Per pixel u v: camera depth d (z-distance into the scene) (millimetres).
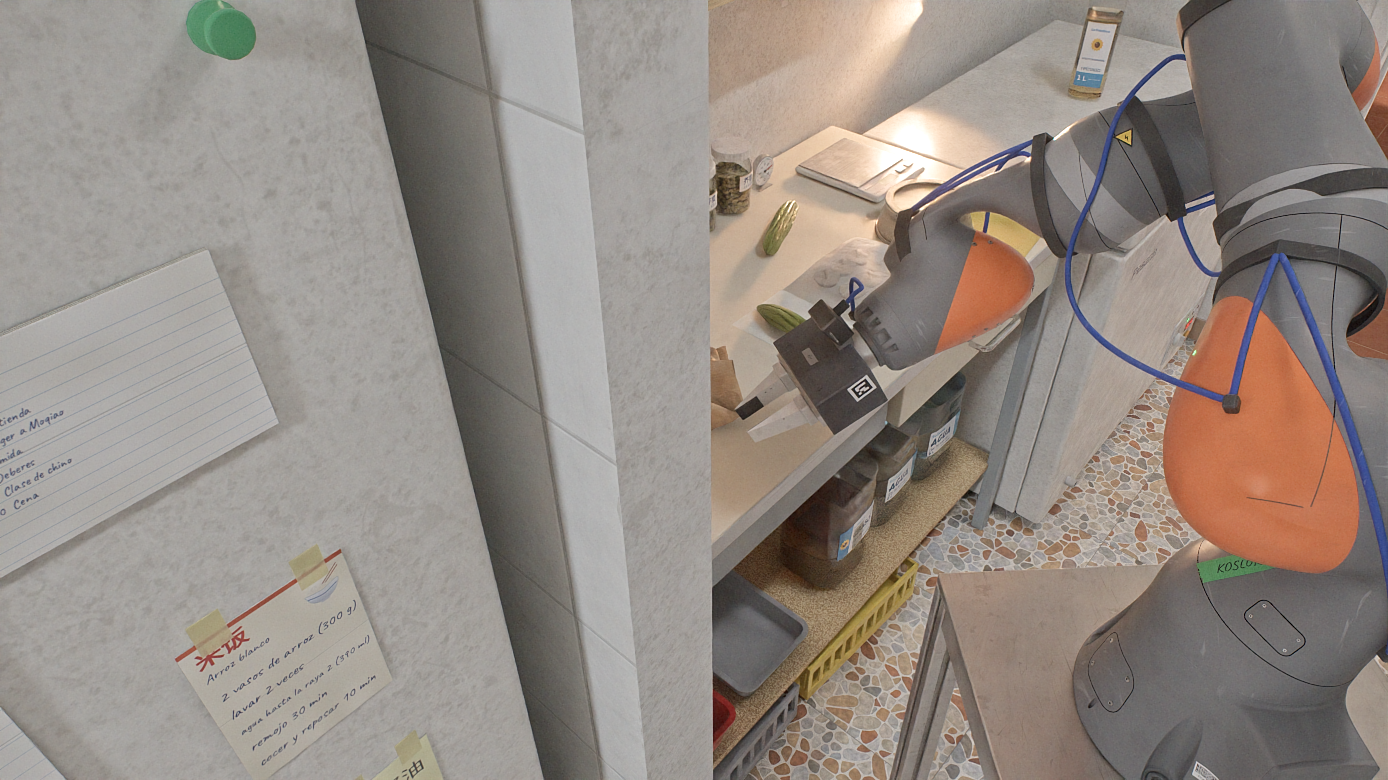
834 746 1866
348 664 602
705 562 829
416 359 537
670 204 575
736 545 1251
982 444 2242
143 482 437
